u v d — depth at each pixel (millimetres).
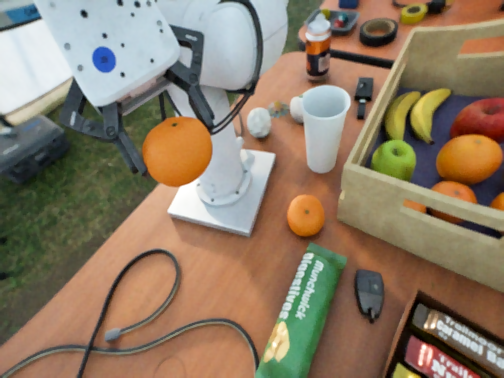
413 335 410
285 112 744
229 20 338
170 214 603
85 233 1631
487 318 416
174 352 454
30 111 2385
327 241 518
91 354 476
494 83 619
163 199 646
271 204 586
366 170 434
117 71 265
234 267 520
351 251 499
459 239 408
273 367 370
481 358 356
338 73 804
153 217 620
